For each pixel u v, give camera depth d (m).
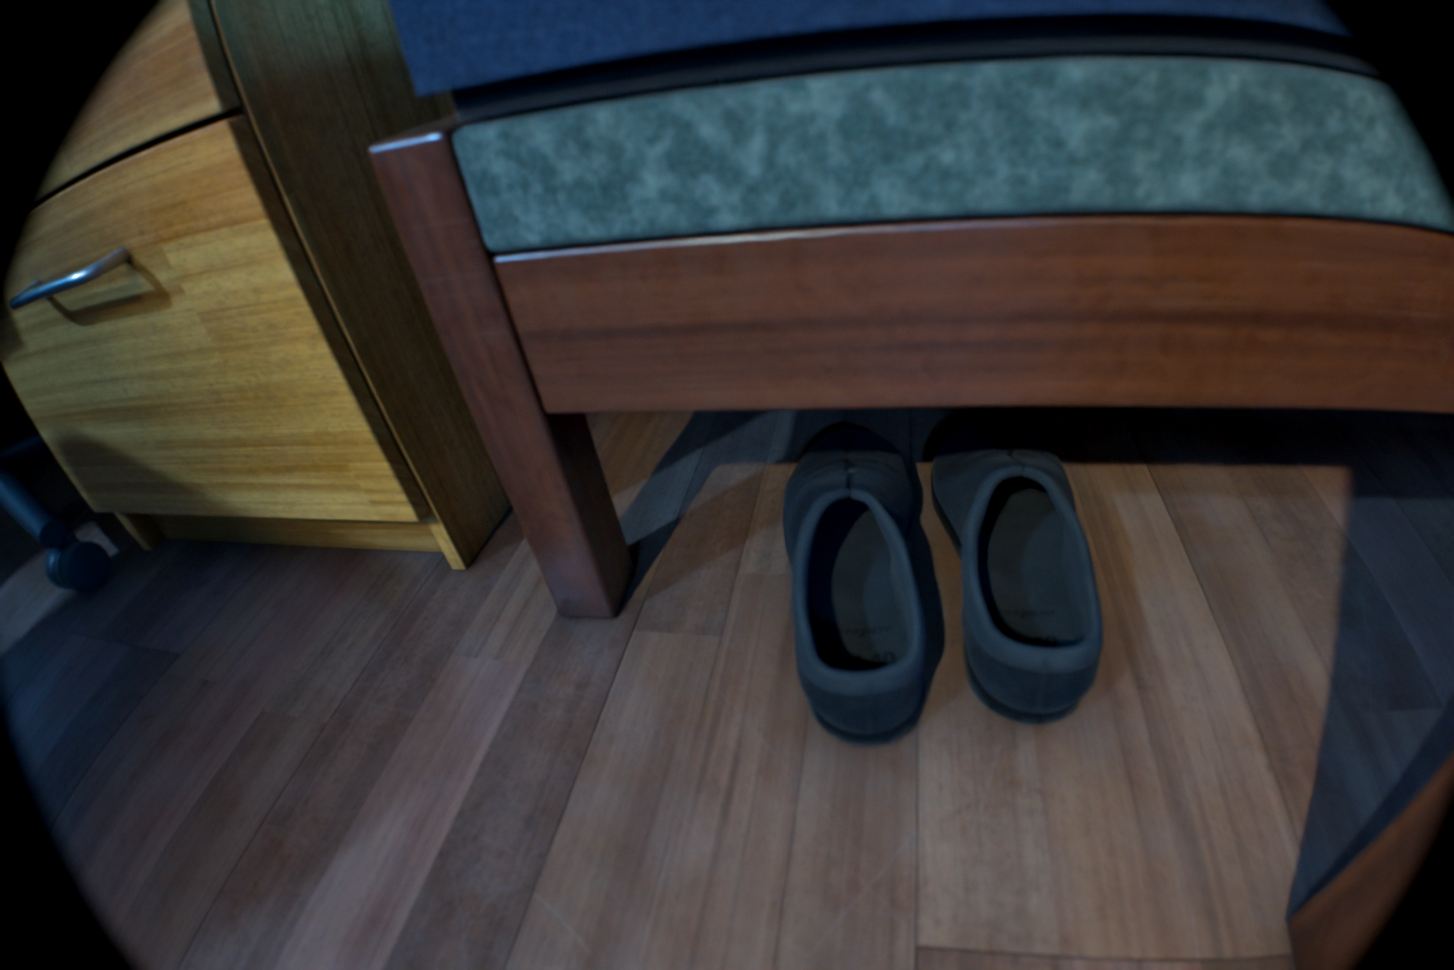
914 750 0.367
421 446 0.481
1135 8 0.198
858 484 0.433
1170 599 0.422
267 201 0.343
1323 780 0.311
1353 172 0.218
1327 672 0.360
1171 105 0.222
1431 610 0.376
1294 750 0.328
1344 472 0.491
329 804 0.380
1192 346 0.280
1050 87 0.227
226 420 0.453
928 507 0.526
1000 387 0.311
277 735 0.425
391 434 0.455
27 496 0.572
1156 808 0.320
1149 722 0.358
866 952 0.289
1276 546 0.443
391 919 0.322
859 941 0.294
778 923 0.305
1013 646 0.345
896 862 0.320
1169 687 0.372
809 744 0.378
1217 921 0.272
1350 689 0.348
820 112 0.248
